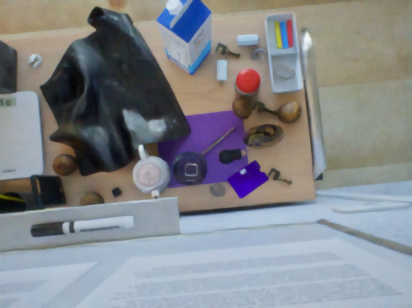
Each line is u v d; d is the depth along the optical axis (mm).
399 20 1803
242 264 305
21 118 961
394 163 1775
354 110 1786
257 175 971
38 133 960
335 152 1777
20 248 520
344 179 1772
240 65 985
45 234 505
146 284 270
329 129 1782
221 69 962
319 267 270
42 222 522
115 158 936
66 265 377
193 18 749
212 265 312
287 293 217
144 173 899
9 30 1802
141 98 975
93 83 949
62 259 419
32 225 509
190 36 756
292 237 416
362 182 1772
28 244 520
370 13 1805
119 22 961
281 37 986
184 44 775
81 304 236
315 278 243
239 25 989
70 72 968
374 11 1805
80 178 973
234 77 984
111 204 514
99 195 942
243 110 934
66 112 977
